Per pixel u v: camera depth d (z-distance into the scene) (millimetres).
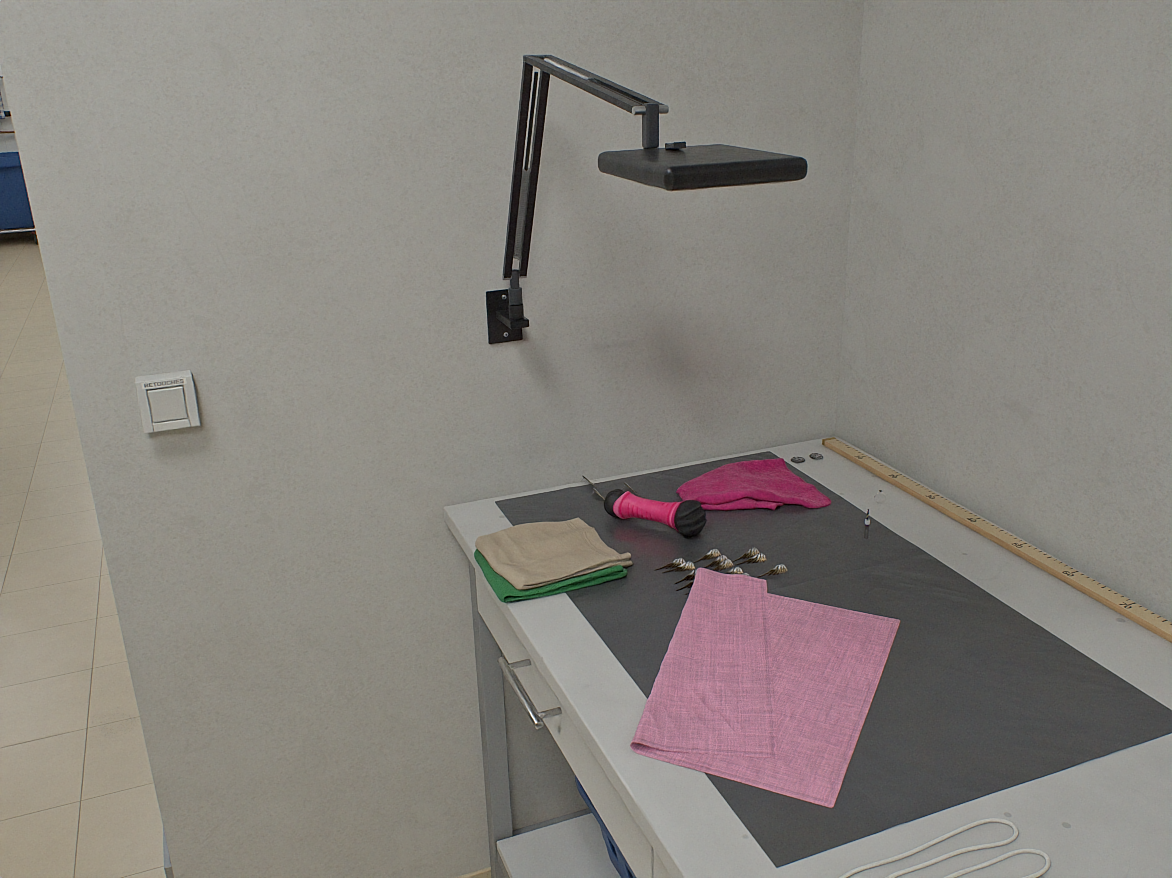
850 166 1885
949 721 1187
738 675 1278
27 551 3659
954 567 1529
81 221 1451
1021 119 1503
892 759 1128
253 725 1807
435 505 1798
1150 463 1387
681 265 1823
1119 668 1278
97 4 1374
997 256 1588
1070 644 1331
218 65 1450
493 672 1843
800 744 1152
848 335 1981
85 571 3507
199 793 1811
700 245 1824
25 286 7855
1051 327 1510
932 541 1609
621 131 1701
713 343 1900
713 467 1905
